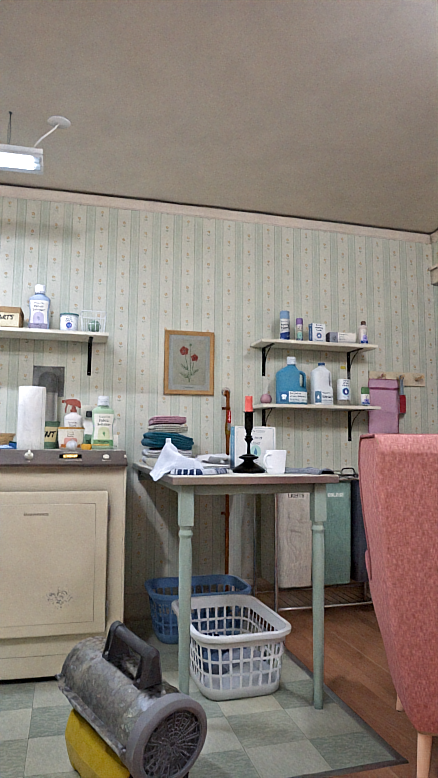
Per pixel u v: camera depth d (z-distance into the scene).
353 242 3.773
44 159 2.922
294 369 3.377
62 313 3.076
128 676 1.590
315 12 1.890
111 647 1.680
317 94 2.354
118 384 3.272
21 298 3.178
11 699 2.154
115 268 3.335
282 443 3.498
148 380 3.320
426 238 3.912
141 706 1.471
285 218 3.627
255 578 3.310
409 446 1.513
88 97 2.384
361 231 3.783
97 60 2.145
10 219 3.205
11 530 2.284
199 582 3.164
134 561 3.195
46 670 2.305
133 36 2.014
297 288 3.631
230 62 2.156
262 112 2.492
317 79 2.254
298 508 3.079
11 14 1.900
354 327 3.710
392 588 1.520
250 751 1.810
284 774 1.680
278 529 3.049
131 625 3.067
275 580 2.975
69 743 1.666
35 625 2.273
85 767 1.576
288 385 3.349
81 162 2.956
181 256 3.449
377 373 3.701
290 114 2.505
